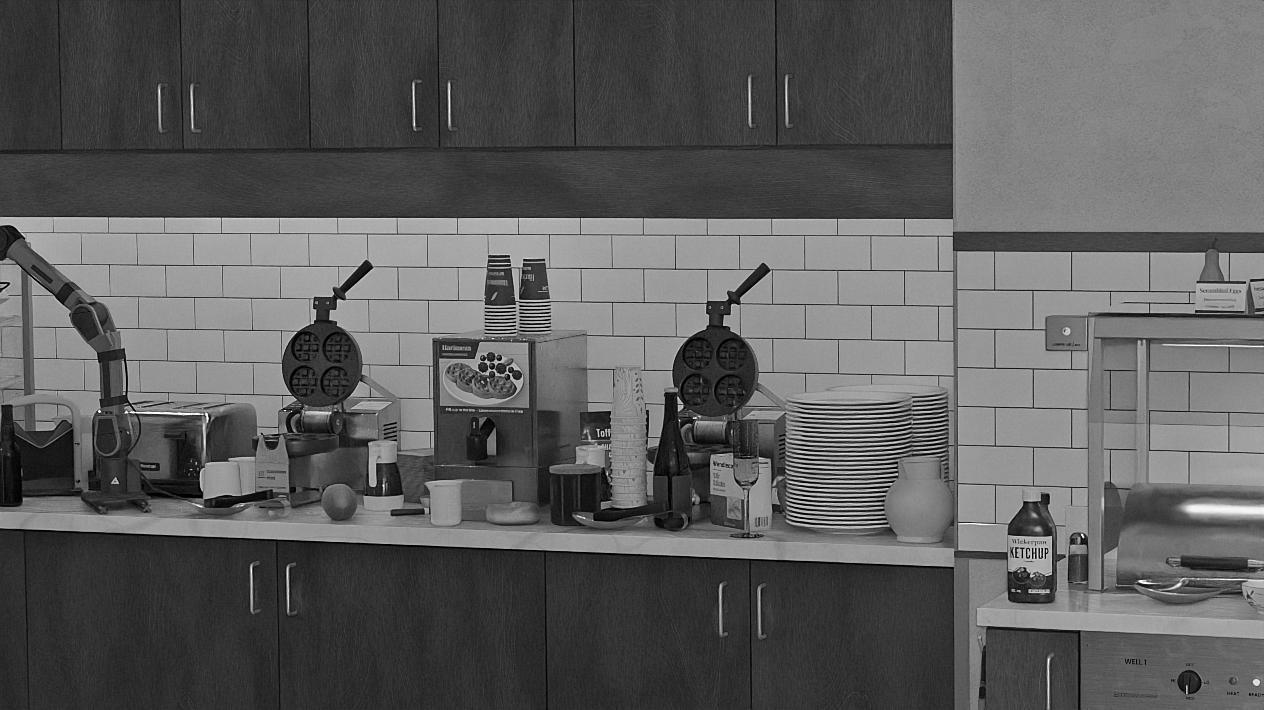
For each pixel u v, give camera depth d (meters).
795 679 6.703
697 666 6.778
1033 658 5.747
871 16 6.755
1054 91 6.350
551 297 7.515
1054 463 6.406
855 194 6.821
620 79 6.961
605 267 7.462
